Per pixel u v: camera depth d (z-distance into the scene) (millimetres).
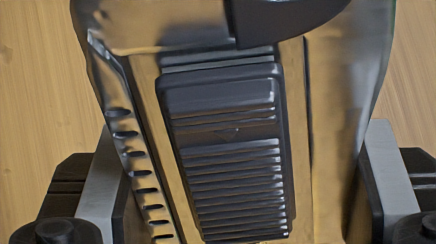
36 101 391
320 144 143
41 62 395
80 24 115
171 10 114
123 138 135
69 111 389
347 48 123
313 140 142
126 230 140
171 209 160
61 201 150
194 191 138
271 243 171
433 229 125
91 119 388
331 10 114
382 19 118
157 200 151
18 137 387
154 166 144
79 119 388
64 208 148
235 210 145
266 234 151
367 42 122
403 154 162
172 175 148
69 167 161
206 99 120
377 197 139
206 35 119
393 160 150
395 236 127
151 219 157
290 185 145
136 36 118
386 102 385
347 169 150
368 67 127
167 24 117
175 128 124
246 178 137
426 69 388
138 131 134
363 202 145
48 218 134
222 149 129
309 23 116
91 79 123
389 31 120
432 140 380
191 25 117
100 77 122
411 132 381
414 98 385
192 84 121
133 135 135
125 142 136
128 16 115
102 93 125
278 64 121
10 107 391
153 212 155
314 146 143
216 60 123
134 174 144
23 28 400
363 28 120
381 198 139
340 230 169
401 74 388
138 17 115
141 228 160
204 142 128
